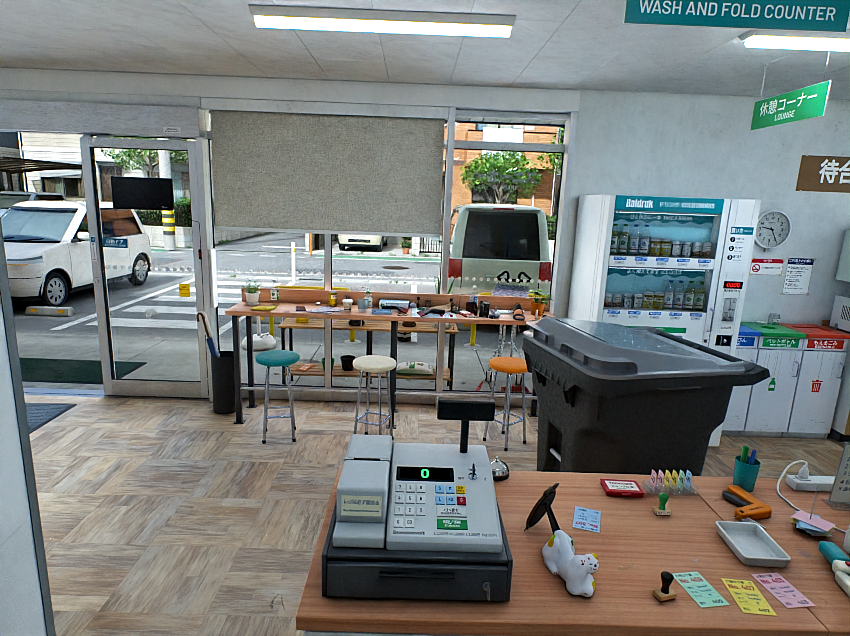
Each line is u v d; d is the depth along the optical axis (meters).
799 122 4.152
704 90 3.978
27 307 7.501
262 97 4.094
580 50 3.071
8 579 1.626
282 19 2.581
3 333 1.573
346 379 5.333
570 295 4.378
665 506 1.552
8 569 1.625
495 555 1.168
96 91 4.079
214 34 3.020
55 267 7.755
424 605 1.161
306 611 1.132
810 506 1.610
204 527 2.894
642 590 1.230
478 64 3.466
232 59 3.568
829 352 4.151
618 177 4.236
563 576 1.247
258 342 6.184
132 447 3.764
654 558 1.344
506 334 7.415
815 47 2.636
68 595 2.377
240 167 4.272
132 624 2.231
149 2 2.544
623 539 1.417
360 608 1.145
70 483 3.277
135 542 2.751
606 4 2.360
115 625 2.223
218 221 4.361
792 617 1.165
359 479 1.242
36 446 3.727
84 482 3.294
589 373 2.278
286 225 4.371
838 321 4.341
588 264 3.952
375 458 1.346
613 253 3.736
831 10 1.484
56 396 4.631
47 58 3.727
